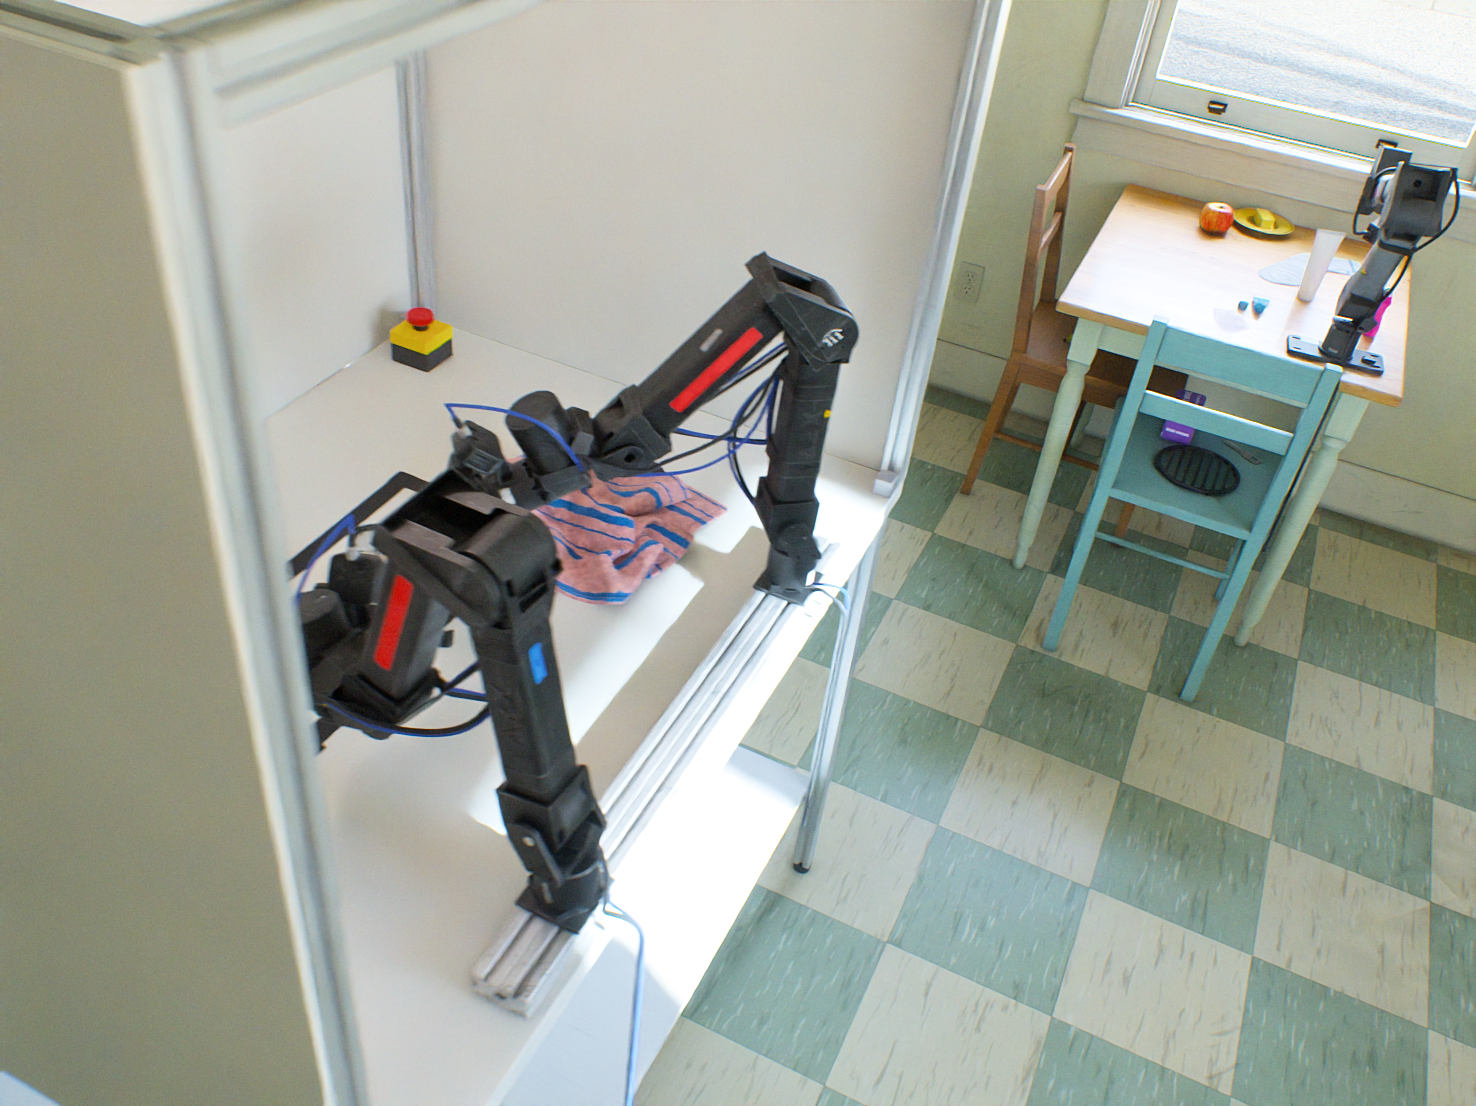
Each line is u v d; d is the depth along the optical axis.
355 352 1.960
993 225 3.516
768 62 1.603
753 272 1.322
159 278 0.435
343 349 1.930
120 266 0.441
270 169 1.660
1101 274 2.813
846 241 1.688
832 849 2.424
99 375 0.480
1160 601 3.122
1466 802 2.680
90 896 0.762
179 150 0.420
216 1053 0.811
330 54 0.473
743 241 1.756
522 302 1.987
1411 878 2.503
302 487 1.701
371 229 1.894
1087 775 2.639
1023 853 2.460
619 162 1.776
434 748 1.362
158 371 0.463
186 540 0.514
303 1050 0.745
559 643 1.509
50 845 0.747
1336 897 2.448
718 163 1.709
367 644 1.096
